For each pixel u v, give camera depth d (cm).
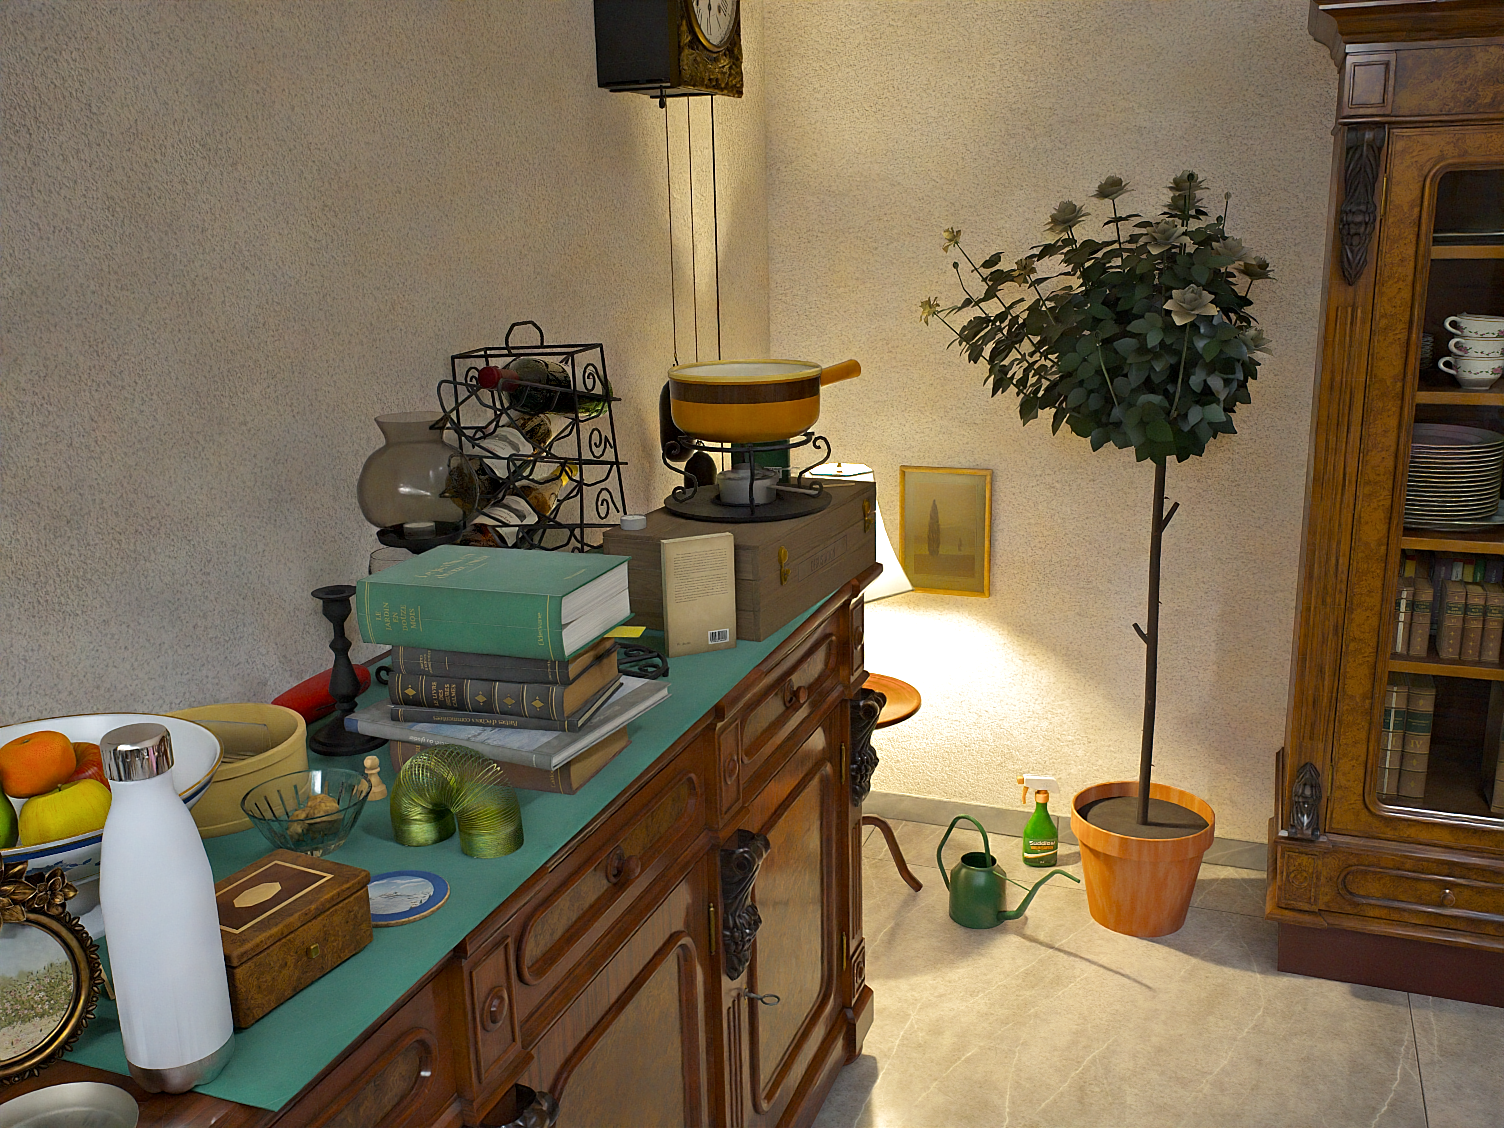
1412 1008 261.2
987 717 331.8
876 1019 261.8
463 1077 121.9
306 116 168.6
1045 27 288.3
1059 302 251.1
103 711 145.3
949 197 304.2
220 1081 94.6
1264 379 289.9
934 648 332.3
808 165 314.0
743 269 308.5
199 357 154.7
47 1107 90.6
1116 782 305.9
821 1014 228.3
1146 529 306.7
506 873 123.6
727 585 183.2
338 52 173.4
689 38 233.0
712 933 178.4
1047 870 318.7
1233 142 280.8
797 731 207.2
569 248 232.9
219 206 156.0
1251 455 294.7
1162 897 284.3
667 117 265.6
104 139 140.2
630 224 253.9
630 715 146.4
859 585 218.6
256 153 160.9
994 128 297.1
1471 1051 247.7
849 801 232.6
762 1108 202.0
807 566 200.7
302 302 170.3
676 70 231.4
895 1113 234.5
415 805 128.2
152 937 89.3
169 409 151.1
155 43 145.6
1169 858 278.7
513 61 212.1
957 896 294.1
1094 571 313.4
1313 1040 252.0
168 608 153.0
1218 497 299.3
